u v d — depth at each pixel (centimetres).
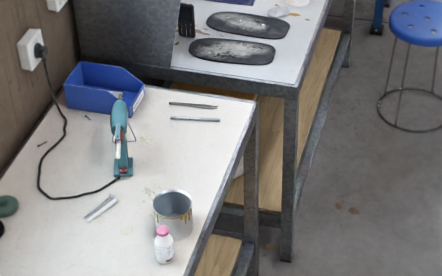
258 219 285.5
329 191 332.9
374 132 359.3
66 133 245.6
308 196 331.1
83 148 240.3
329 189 333.8
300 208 326.2
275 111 340.1
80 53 277.5
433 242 311.3
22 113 244.8
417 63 396.2
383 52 403.8
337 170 342.0
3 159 238.2
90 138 243.5
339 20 426.2
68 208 222.1
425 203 326.5
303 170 315.3
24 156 238.4
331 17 428.5
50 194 226.4
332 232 316.3
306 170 315.3
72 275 204.7
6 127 236.9
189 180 228.9
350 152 350.1
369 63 397.4
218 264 279.6
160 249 203.1
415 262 304.2
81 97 250.1
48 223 218.2
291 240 298.2
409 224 318.4
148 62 266.3
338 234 315.4
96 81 260.6
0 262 208.7
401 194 330.6
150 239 212.9
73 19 268.2
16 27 233.4
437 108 370.4
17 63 237.2
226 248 284.8
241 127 245.3
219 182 228.0
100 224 217.4
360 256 307.0
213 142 240.6
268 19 284.0
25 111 246.4
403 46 407.1
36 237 214.6
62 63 265.4
